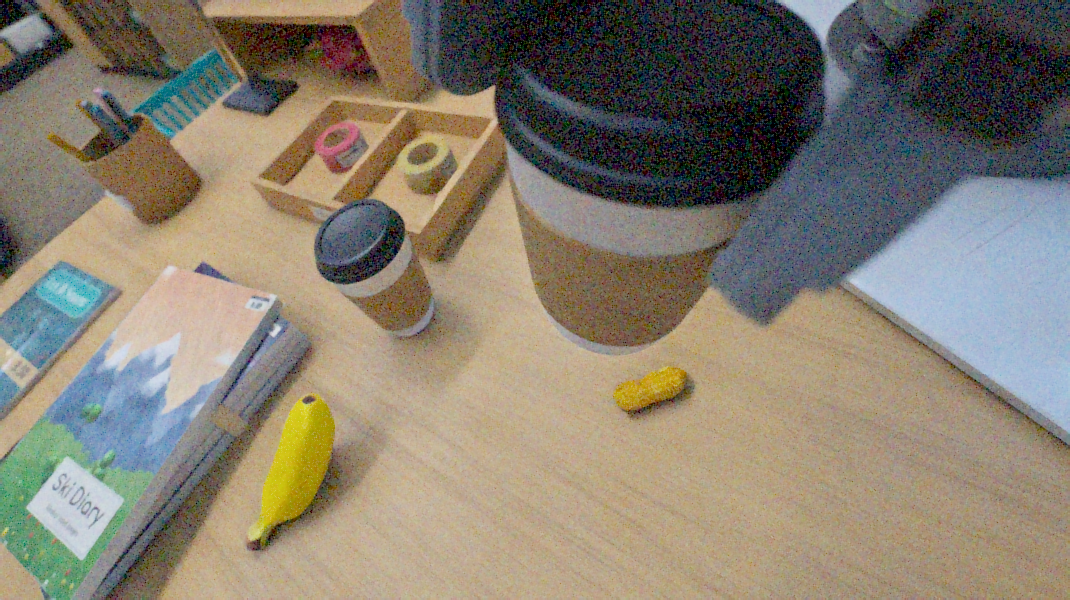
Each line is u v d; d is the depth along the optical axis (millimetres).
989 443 245
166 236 612
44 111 3621
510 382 346
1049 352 251
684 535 260
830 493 252
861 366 284
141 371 403
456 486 312
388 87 606
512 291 395
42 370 511
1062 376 243
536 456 309
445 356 376
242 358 386
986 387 260
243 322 402
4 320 591
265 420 390
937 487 241
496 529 290
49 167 2873
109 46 3407
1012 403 249
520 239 427
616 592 254
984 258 289
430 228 425
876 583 226
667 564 255
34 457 379
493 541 286
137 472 340
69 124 3254
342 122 640
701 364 313
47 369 515
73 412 397
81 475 353
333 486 338
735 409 290
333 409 377
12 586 366
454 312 399
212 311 423
